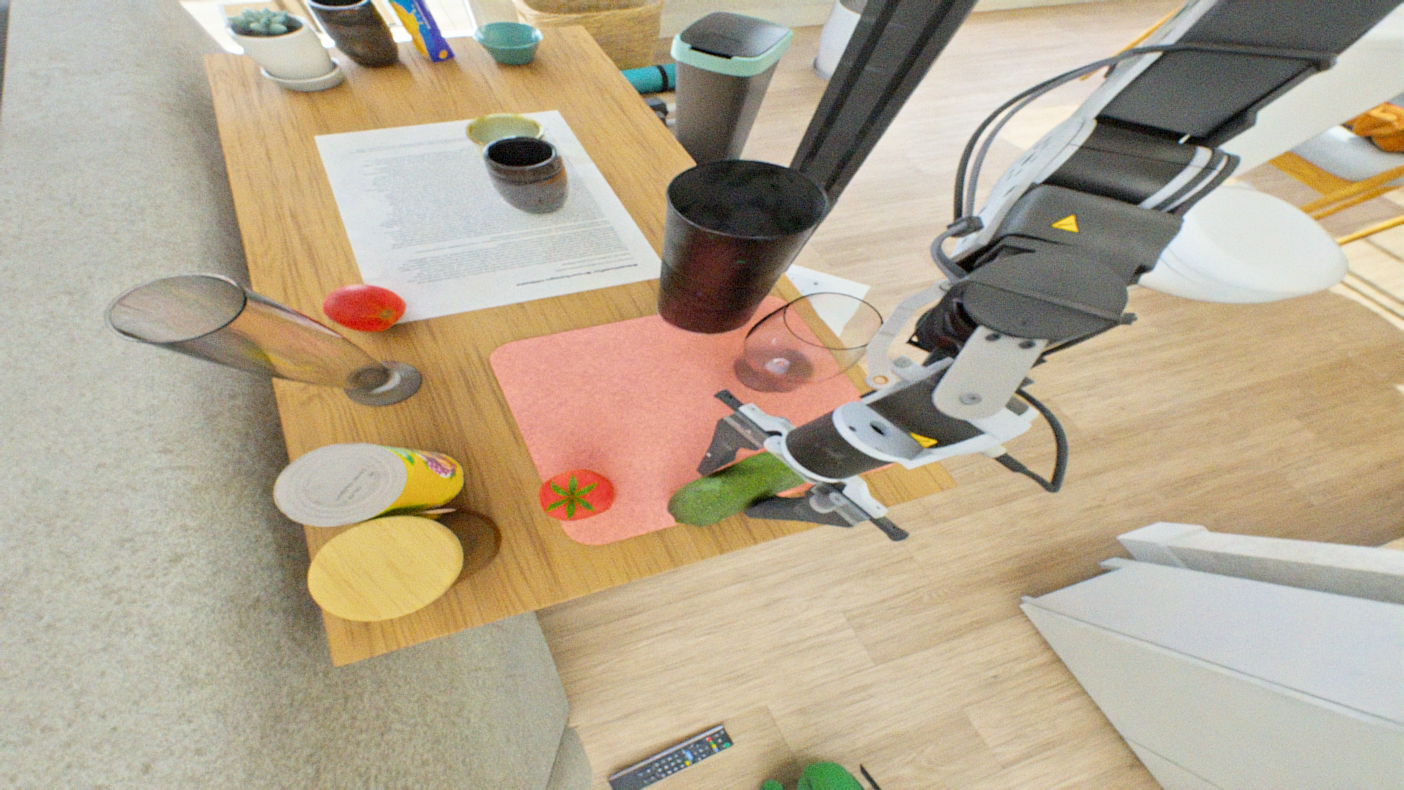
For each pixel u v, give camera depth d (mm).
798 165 433
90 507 327
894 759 898
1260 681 610
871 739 910
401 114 592
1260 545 919
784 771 879
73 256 420
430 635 336
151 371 377
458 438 404
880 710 933
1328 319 1487
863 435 252
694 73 1208
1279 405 1326
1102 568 1087
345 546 274
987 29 2192
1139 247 217
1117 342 1393
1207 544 982
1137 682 788
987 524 1118
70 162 471
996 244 246
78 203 448
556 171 462
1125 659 787
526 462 398
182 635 298
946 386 207
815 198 308
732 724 907
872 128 370
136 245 431
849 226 1545
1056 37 2197
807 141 403
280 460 423
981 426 203
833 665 964
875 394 232
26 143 480
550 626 964
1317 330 1463
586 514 345
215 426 380
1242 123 221
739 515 389
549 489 347
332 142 561
